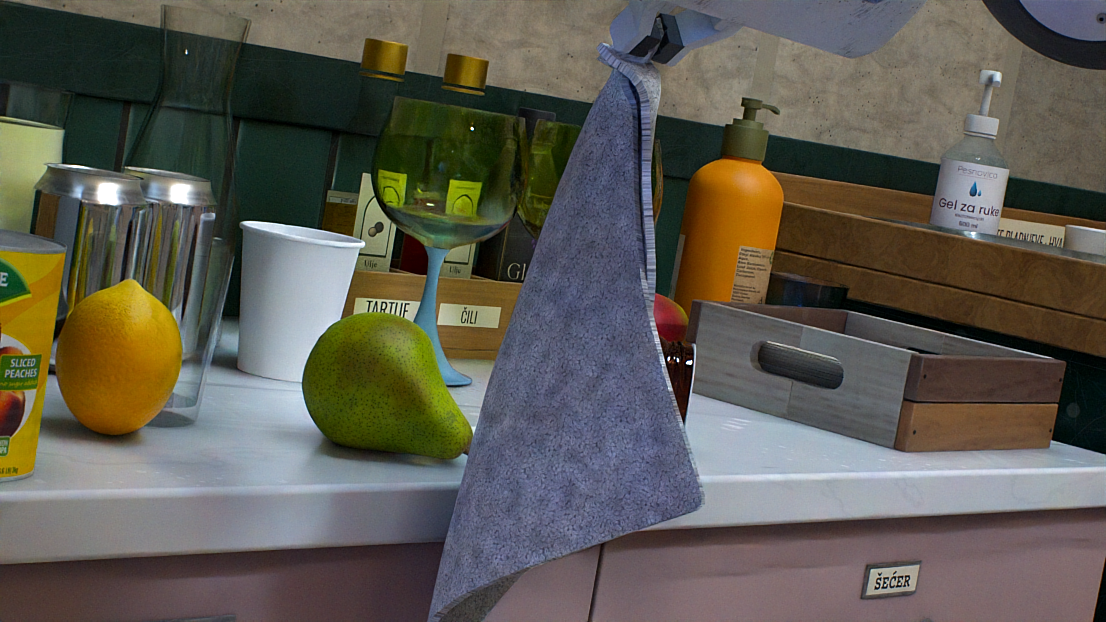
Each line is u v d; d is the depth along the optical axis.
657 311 1.604
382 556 1.050
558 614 1.156
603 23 1.799
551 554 0.944
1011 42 2.274
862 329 1.698
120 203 1.162
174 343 1.007
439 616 0.985
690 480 0.923
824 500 1.286
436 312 1.505
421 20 1.653
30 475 0.899
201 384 1.218
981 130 1.995
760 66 1.970
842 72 2.060
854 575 1.362
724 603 1.265
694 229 1.679
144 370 0.991
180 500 0.925
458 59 1.529
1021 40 0.769
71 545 0.888
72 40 1.415
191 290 1.258
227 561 0.977
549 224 0.989
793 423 1.489
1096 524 1.589
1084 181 2.440
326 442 1.100
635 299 0.942
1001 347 1.613
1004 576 1.503
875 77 2.102
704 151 1.917
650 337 0.935
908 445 1.437
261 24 1.539
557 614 1.155
